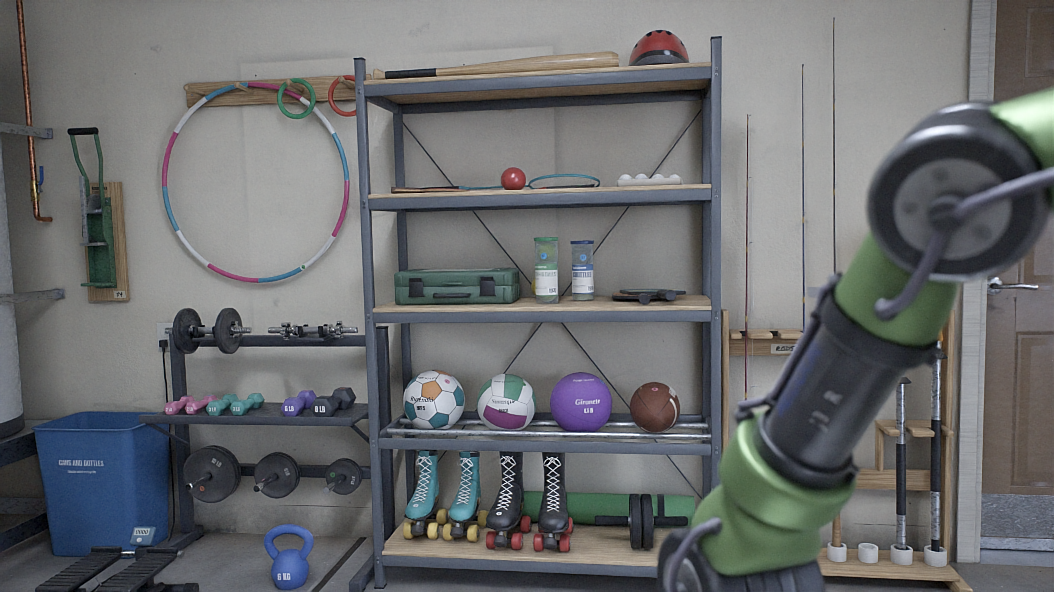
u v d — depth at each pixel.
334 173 3.075
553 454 2.737
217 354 3.220
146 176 3.196
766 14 2.782
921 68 2.722
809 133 2.796
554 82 2.482
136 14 3.139
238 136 3.121
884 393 0.438
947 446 2.708
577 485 3.041
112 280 3.210
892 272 0.399
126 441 2.976
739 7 2.794
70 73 3.205
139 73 3.160
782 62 2.789
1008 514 2.918
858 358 0.427
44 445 3.023
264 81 3.065
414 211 3.003
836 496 0.474
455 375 3.075
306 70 3.055
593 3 2.868
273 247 3.141
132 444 2.992
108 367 3.300
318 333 2.847
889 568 2.667
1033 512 2.904
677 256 2.905
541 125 2.937
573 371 3.003
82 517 3.041
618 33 2.864
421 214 3.037
